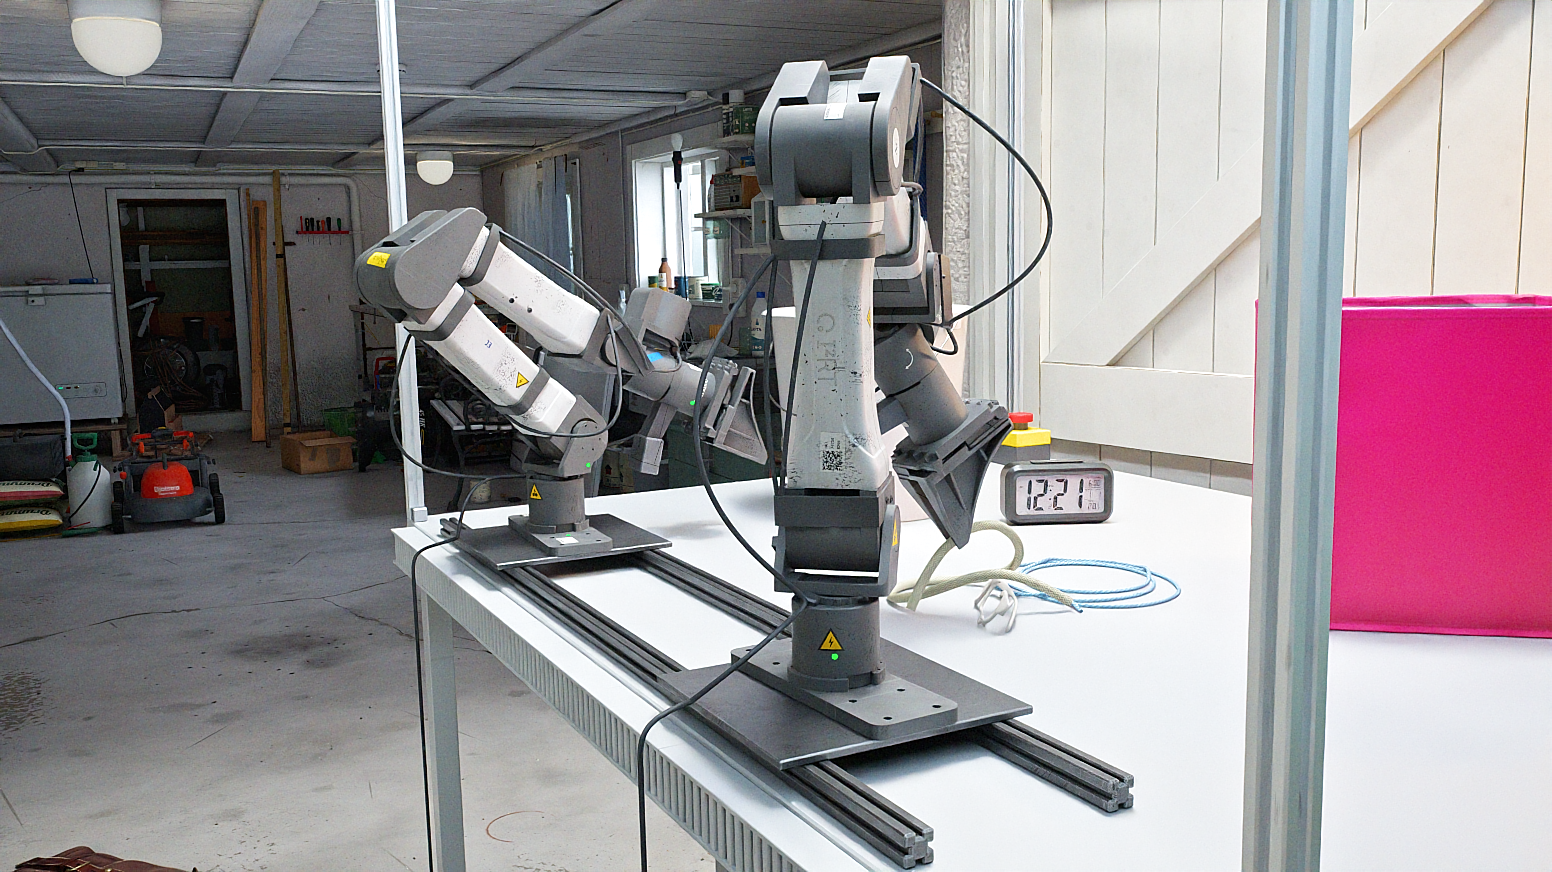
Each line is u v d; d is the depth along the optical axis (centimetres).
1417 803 78.9
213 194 940.3
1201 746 88.6
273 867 260.0
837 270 87.6
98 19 349.8
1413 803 78.9
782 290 544.7
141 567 524.6
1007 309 216.4
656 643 115.1
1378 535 112.4
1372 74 172.3
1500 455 109.7
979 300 242.5
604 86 561.2
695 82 555.1
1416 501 111.5
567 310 143.2
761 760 86.6
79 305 825.4
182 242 1120.4
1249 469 195.9
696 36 440.1
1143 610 122.3
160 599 473.2
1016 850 73.9
